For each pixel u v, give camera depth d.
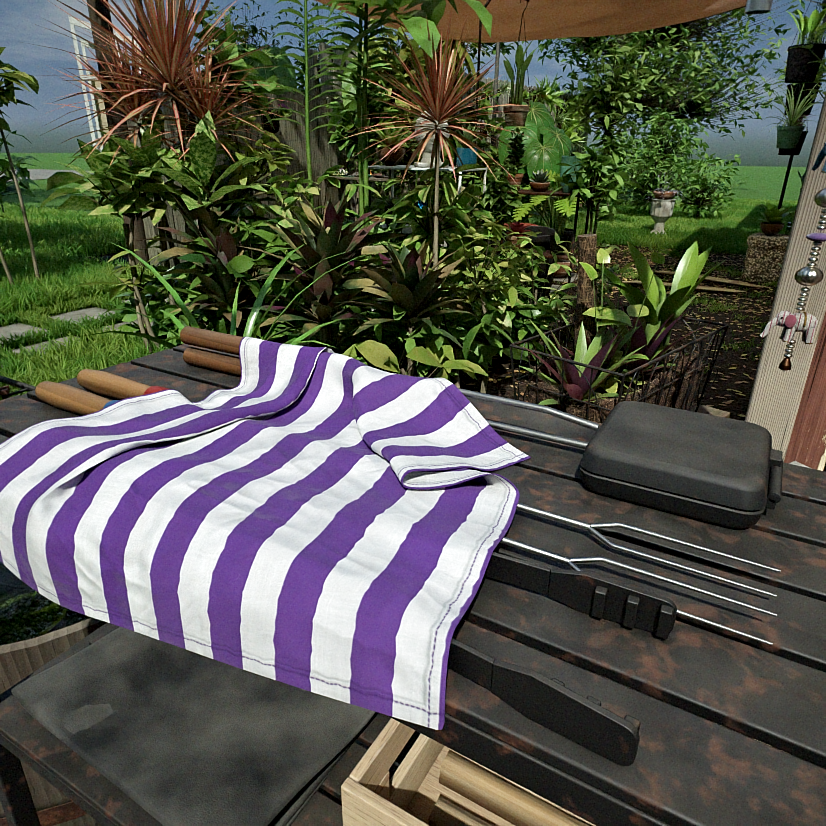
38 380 2.567
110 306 4.012
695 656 0.301
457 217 2.511
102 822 0.560
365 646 0.295
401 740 0.498
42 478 0.433
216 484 0.403
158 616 0.367
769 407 1.393
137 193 2.654
